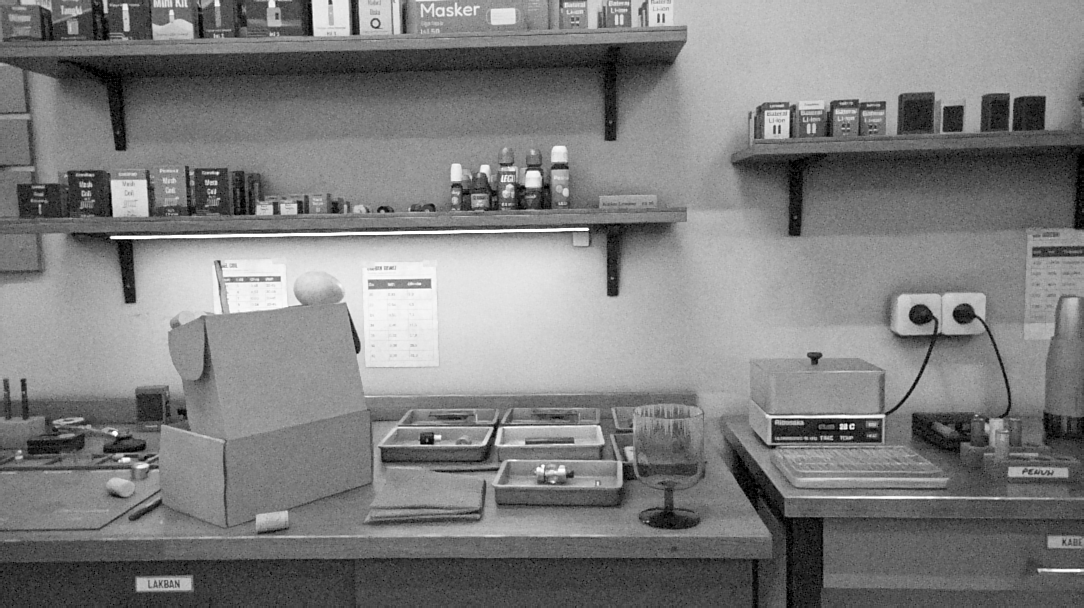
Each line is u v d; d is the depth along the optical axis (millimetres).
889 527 1213
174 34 1493
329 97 1663
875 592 1698
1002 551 1208
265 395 1147
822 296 1652
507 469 1278
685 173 1643
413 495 1166
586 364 1685
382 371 1706
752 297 1658
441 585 1075
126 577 1114
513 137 1653
